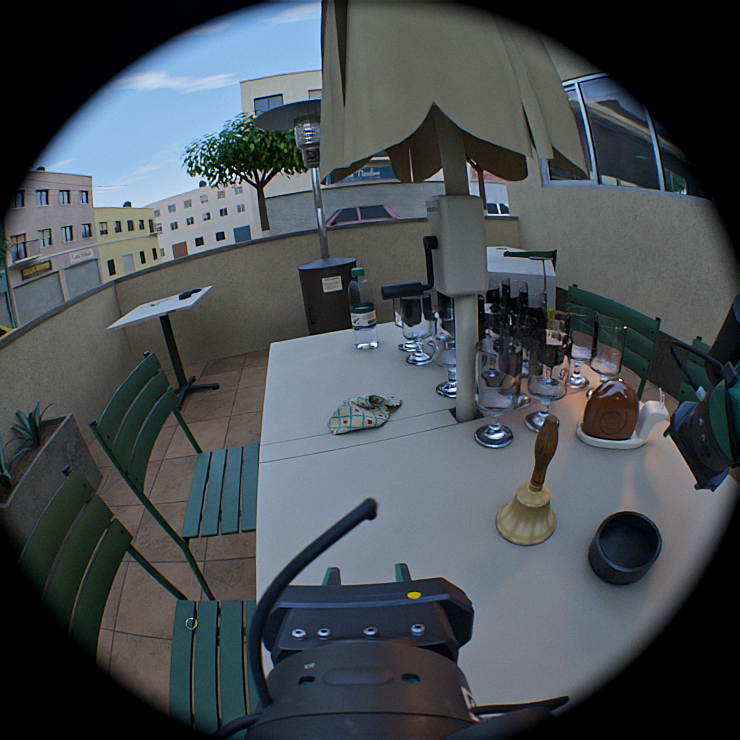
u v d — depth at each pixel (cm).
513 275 130.9
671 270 156.2
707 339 136.4
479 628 28.4
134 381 86.7
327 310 260.2
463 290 52.7
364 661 9.3
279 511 48.3
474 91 27.7
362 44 27.5
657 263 167.7
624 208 181.2
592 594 27.7
